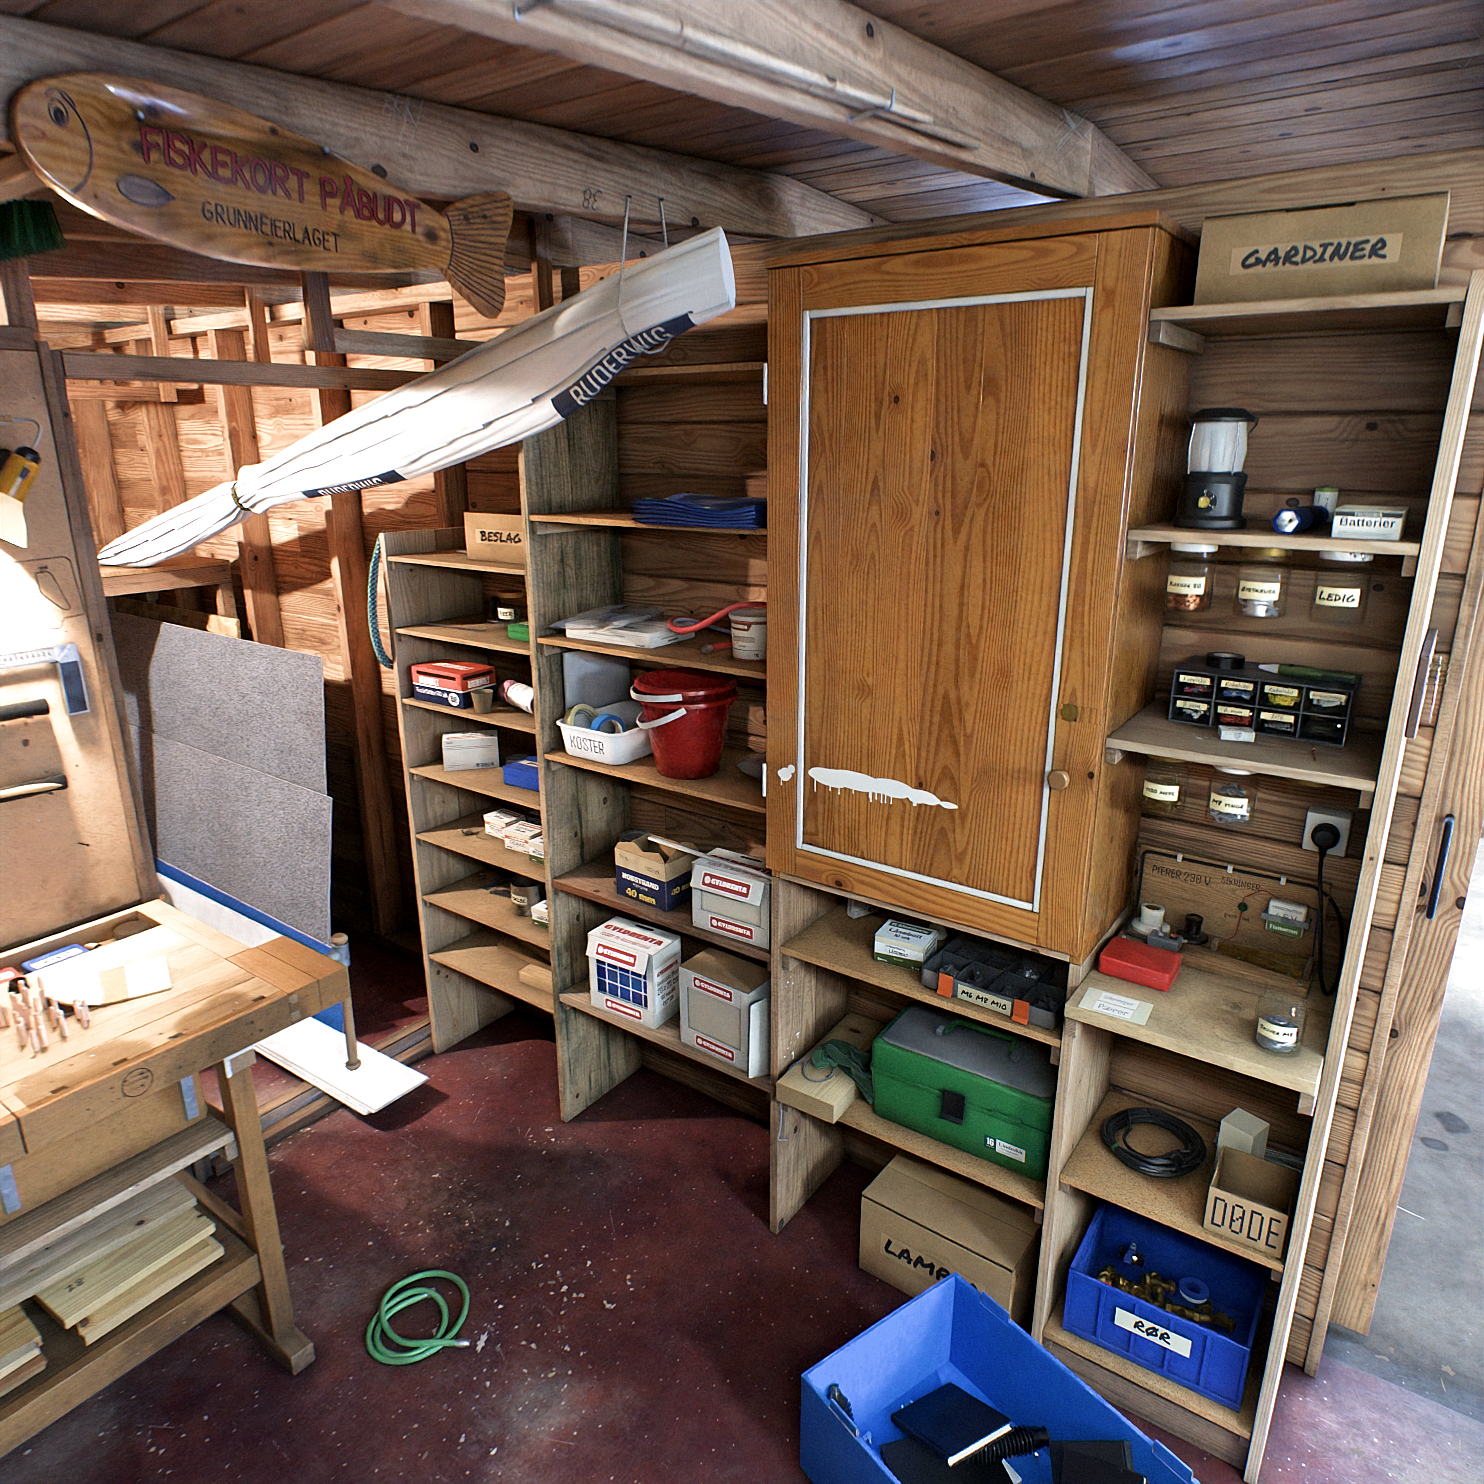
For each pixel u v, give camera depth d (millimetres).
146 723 3873
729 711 2306
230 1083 1882
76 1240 1924
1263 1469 1846
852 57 1159
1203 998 1740
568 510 2426
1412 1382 2015
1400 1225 2420
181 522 3157
